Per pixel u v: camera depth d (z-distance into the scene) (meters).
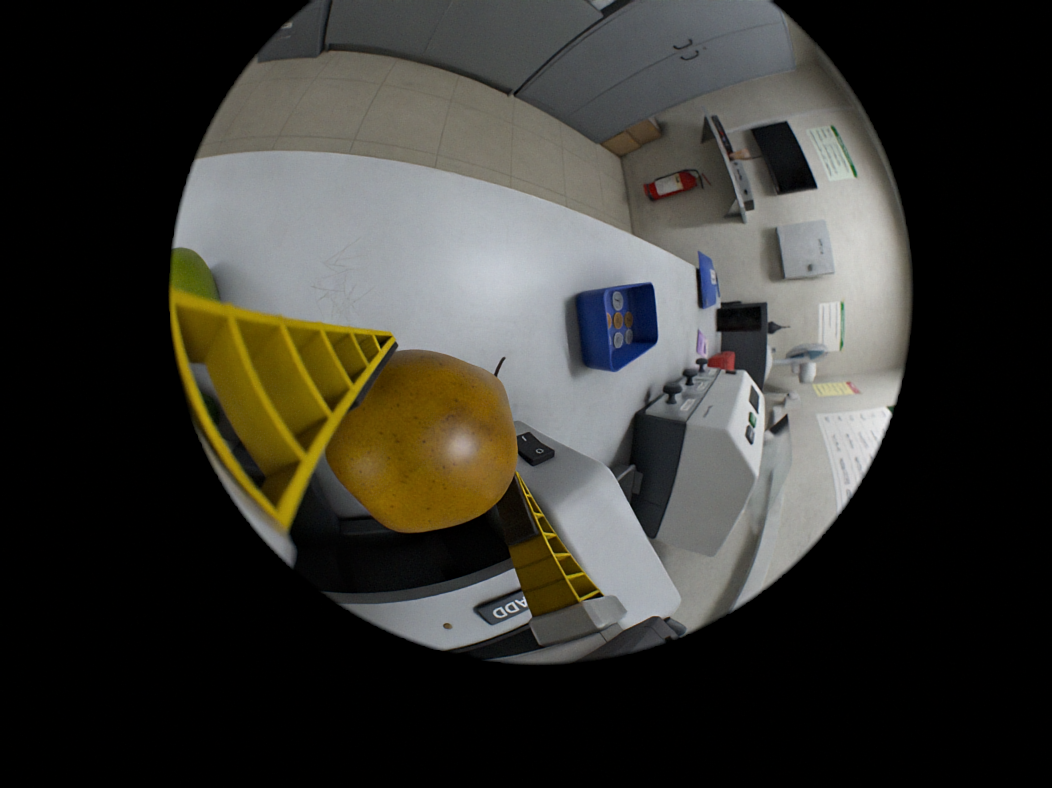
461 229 0.174
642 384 0.334
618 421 0.288
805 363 0.601
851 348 0.480
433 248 0.159
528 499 0.064
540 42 0.736
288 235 0.089
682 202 1.508
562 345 0.231
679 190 1.416
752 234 1.102
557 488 0.095
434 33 0.579
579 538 0.072
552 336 0.223
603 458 0.265
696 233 1.435
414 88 0.780
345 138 0.604
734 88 0.948
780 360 0.740
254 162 0.059
